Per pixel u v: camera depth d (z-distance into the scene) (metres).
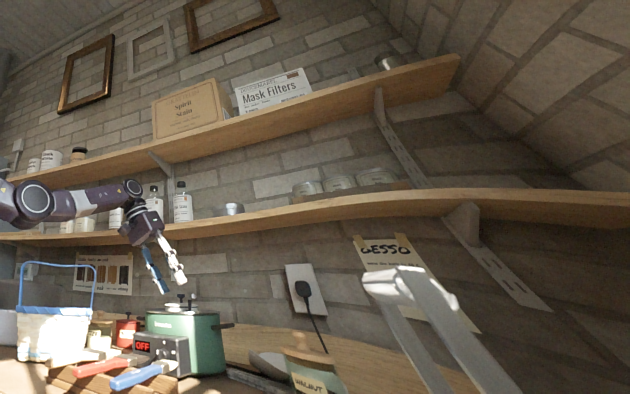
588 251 0.564
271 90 0.903
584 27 0.465
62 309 0.642
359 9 0.990
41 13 2.111
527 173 0.623
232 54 1.280
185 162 1.174
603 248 0.561
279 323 0.722
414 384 0.570
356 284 0.671
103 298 1.081
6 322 0.760
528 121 0.604
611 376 0.522
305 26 1.105
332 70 0.958
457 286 0.599
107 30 2.020
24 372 0.544
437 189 0.540
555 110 0.553
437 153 0.696
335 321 0.664
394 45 0.866
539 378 0.538
